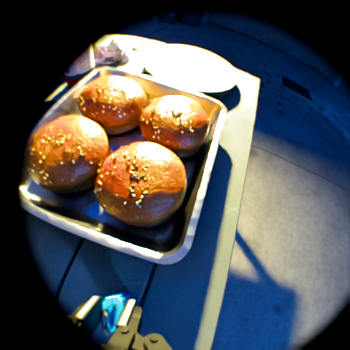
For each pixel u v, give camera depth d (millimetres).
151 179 162
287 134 1413
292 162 1260
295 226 994
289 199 1079
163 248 173
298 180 1183
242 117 336
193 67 364
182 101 225
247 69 1854
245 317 705
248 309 724
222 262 197
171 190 167
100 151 177
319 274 886
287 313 750
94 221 179
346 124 1950
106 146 187
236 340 651
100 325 139
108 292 155
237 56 1989
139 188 157
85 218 177
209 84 342
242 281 778
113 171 159
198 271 186
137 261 176
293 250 917
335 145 1578
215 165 261
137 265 174
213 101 272
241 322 692
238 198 244
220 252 202
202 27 2342
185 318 162
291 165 1237
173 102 219
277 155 1249
